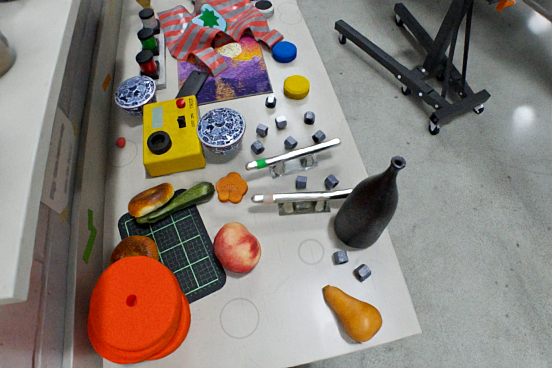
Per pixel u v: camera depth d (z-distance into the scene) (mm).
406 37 2256
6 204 237
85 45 759
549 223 1560
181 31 953
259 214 677
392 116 1912
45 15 356
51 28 342
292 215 674
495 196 1645
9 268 213
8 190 243
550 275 1437
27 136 269
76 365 469
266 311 587
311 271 619
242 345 560
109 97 827
